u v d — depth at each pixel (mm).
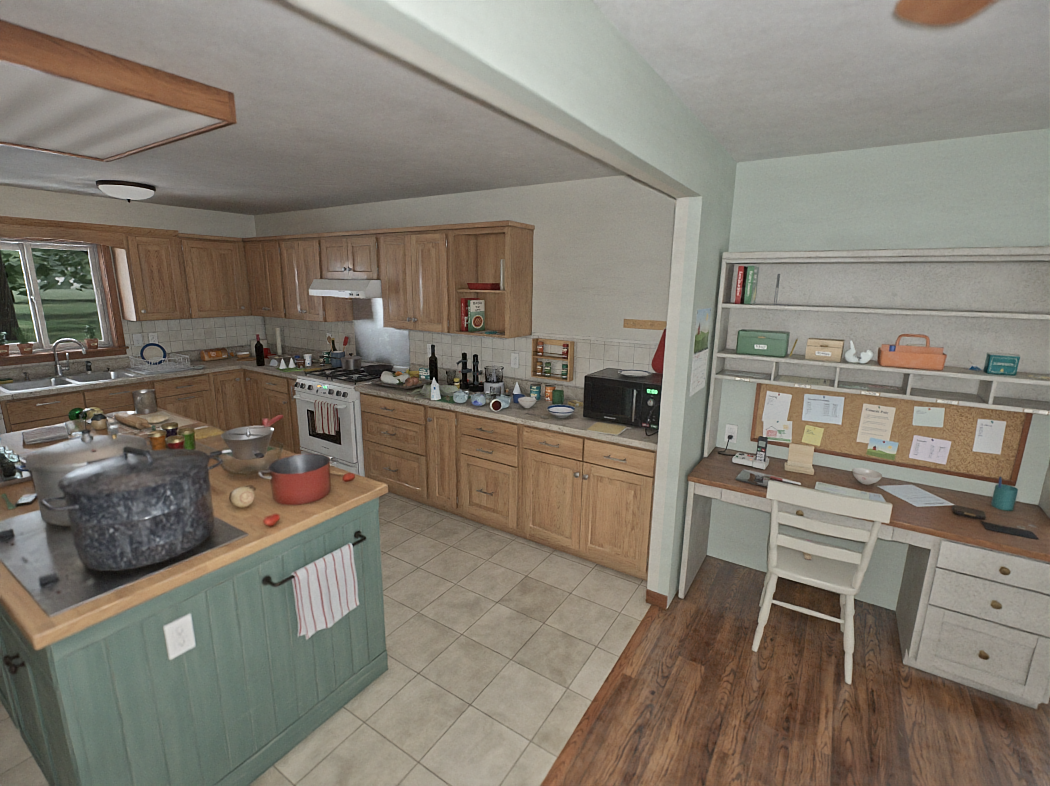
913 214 2385
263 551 1666
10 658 1480
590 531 3009
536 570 3047
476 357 3856
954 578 2090
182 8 1255
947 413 2436
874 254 2279
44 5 1250
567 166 2909
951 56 1457
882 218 2452
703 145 2155
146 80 1599
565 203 3368
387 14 744
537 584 2907
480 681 2197
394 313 4005
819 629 2560
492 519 3427
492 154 2658
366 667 2140
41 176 3423
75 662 1270
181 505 1472
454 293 3649
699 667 2295
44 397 3720
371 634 2144
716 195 2461
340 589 1873
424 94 1813
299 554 1789
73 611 1261
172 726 1492
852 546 2776
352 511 1966
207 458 1606
